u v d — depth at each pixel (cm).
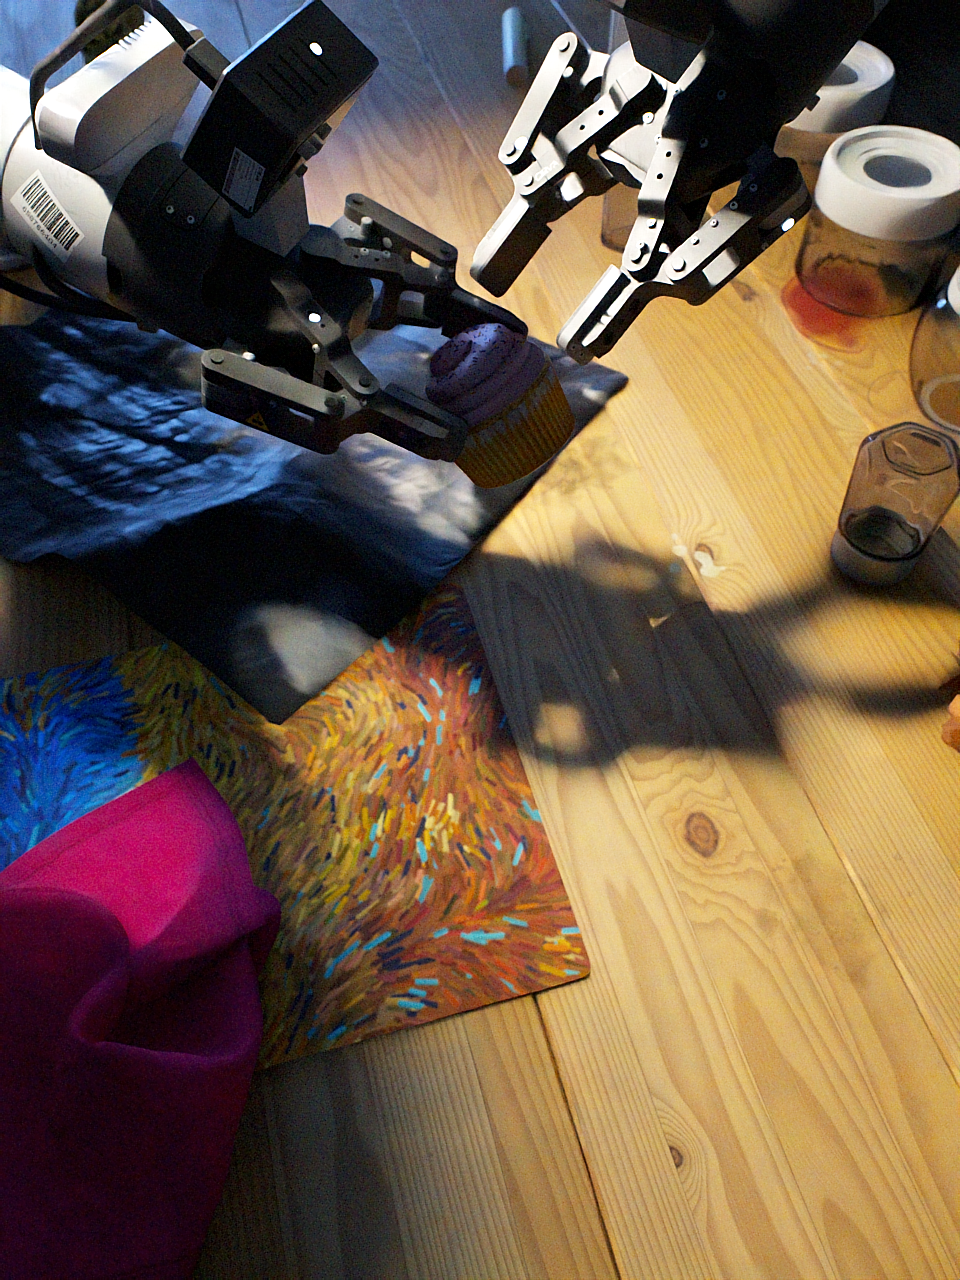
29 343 69.6
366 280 44.9
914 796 49.7
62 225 42.0
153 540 56.0
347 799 49.6
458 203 81.8
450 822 48.8
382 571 57.1
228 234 41.6
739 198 38.4
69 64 96.9
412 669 54.2
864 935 45.5
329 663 54.1
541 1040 42.9
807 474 63.1
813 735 51.8
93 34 37.3
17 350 68.3
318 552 56.9
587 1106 41.3
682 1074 42.0
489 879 47.0
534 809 49.2
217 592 57.0
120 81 38.0
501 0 104.8
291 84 35.5
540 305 73.6
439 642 55.2
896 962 44.9
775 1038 42.9
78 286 44.7
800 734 51.8
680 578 58.1
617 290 41.0
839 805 49.4
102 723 52.3
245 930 43.1
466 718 52.3
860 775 50.4
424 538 59.8
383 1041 42.9
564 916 45.9
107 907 46.1
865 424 65.8
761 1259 38.1
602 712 52.7
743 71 39.0
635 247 40.3
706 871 47.4
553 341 71.1
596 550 59.4
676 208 40.3
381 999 43.8
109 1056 38.2
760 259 76.9
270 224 40.7
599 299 40.9
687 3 33.3
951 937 45.4
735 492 62.2
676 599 57.2
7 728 52.1
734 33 37.6
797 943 45.3
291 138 34.9
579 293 74.5
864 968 44.6
